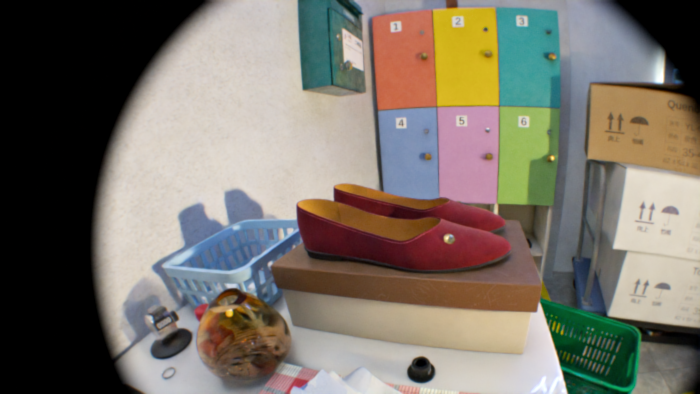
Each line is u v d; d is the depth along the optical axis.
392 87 1.266
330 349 0.322
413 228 0.348
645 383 0.944
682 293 0.906
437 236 0.289
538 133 1.223
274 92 0.627
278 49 0.608
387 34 1.164
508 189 1.357
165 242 0.381
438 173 1.399
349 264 0.318
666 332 1.182
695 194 0.767
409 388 0.263
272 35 0.574
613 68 1.335
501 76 1.154
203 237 0.464
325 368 0.294
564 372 0.783
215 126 0.465
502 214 1.748
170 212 0.388
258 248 0.543
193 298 0.371
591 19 1.242
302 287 0.324
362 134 1.235
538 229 1.592
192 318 0.373
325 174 0.930
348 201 0.401
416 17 1.109
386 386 0.264
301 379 0.274
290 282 0.326
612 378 0.975
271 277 0.396
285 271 0.321
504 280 0.269
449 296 0.283
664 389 0.884
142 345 0.303
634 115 0.890
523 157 1.282
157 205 0.361
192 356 0.297
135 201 0.320
